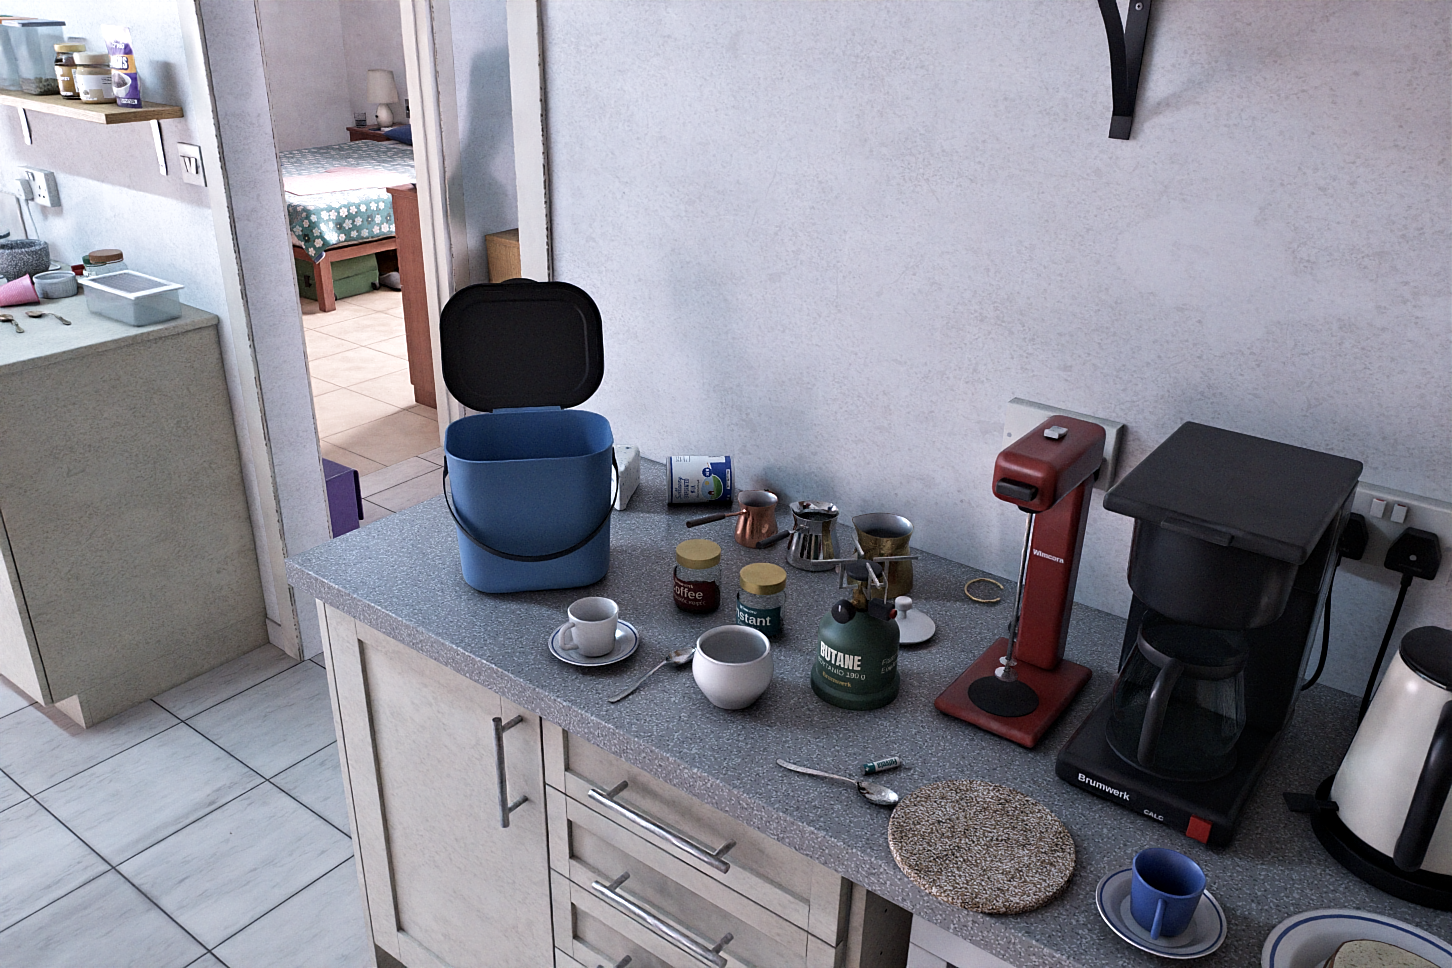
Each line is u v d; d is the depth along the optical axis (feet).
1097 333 4.661
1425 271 3.899
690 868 4.425
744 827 4.190
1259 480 3.648
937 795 3.856
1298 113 3.973
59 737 8.780
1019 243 4.735
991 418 5.079
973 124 4.686
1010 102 4.565
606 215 6.056
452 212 12.676
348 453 13.801
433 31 11.866
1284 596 3.518
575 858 4.920
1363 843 3.592
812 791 3.911
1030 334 4.838
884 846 3.676
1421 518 4.081
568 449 5.339
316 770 8.495
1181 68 4.149
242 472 9.371
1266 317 4.253
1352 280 4.042
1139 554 3.635
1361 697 4.487
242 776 8.416
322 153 22.973
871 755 4.094
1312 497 3.540
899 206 5.009
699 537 5.592
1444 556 4.077
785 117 5.207
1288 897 3.513
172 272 8.989
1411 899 3.493
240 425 9.137
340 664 5.579
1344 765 3.717
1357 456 4.221
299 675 9.593
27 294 8.799
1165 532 3.495
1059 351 4.785
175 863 7.608
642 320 6.148
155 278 8.700
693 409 6.137
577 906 5.053
